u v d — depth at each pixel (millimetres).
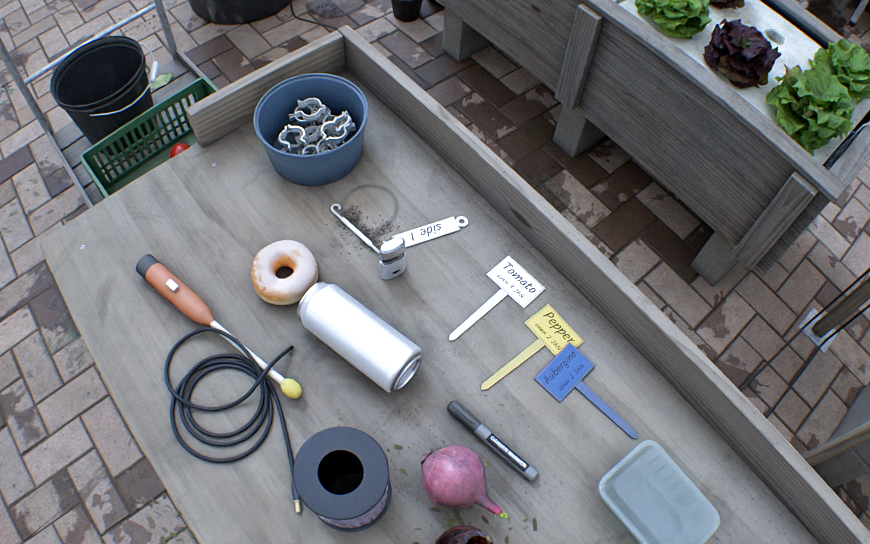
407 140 967
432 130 924
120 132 1488
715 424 739
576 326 819
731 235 1535
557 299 838
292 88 923
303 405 752
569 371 782
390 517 688
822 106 1248
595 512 696
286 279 801
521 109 2156
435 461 664
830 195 1196
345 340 735
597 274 784
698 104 1391
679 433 747
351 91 916
